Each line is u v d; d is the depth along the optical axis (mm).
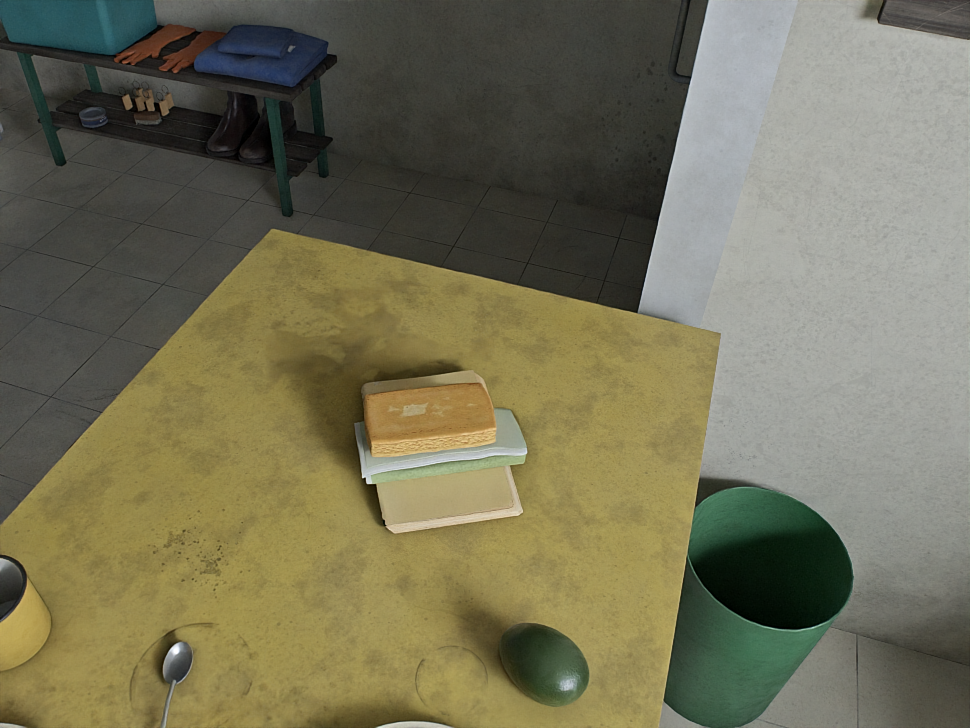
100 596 827
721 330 1244
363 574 863
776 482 1426
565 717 760
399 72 2665
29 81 2600
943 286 1080
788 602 1510
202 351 1102
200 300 2320
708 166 1073
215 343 1115
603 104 2522
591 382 1095
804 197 1059
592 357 1132
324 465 968
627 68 2422
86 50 2471
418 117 2757
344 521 911
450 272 1259
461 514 908
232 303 1180
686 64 2359
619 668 799
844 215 1058
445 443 923
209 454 972
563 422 1039
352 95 2779
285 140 2705
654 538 915
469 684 780
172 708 747
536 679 730
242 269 1240
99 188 2728
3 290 2312
